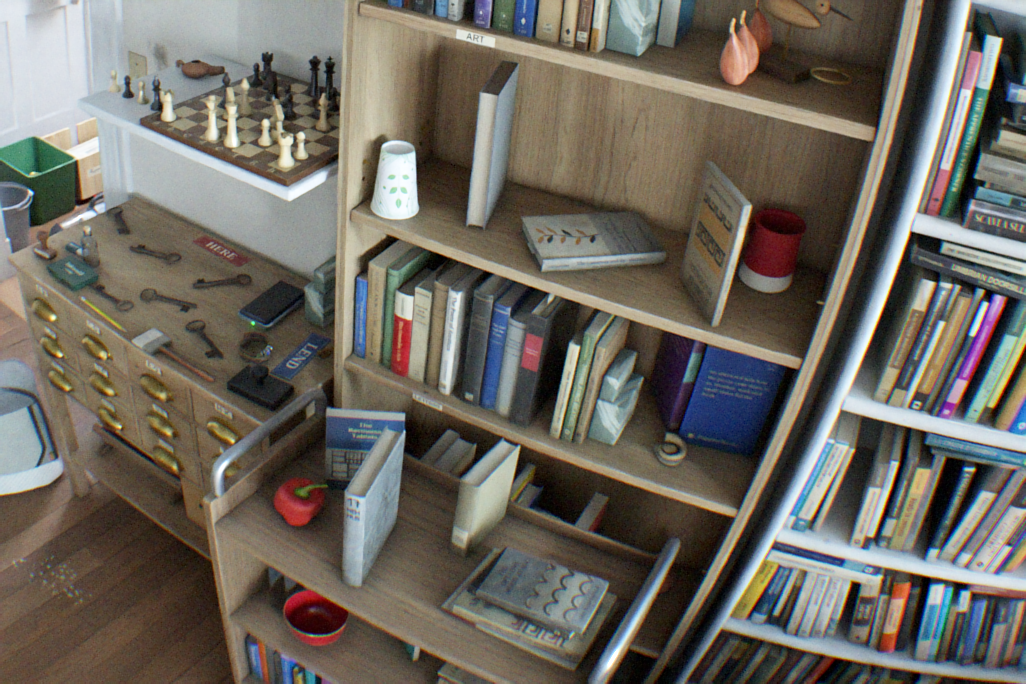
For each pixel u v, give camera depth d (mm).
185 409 1564
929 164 870
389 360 1463
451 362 1378
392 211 1365
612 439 1272
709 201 1147
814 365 1001
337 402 1519
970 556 899
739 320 1113
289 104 1565
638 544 1551
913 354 921
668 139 1342
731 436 1236
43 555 1814
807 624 1078
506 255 1278
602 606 1040
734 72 1013
